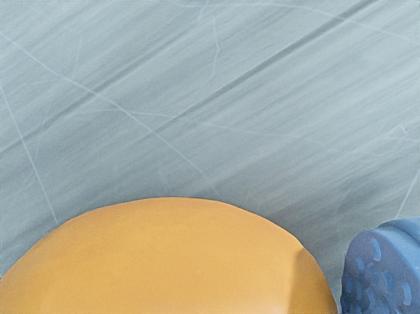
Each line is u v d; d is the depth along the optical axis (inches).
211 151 3.45
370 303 2.59
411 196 3.58
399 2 3.03
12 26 3.12
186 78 3.24
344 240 3.73
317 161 3.47
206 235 2.54
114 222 2.65
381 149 3.43
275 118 3.35
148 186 3.57
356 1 3.03
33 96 3.30
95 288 2.29
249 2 3.04
